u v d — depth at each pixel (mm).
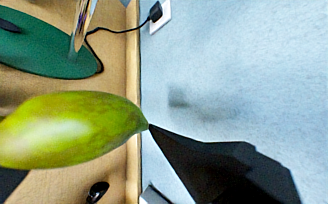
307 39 92
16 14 120
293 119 95
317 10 89
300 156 91
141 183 252
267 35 110
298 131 93
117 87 265
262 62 112
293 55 97
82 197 179
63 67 156
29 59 127
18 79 129
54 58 147
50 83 154
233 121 127
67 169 164
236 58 128
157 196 198
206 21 158
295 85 95
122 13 303
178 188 177
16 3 132
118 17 288
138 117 50
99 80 223
